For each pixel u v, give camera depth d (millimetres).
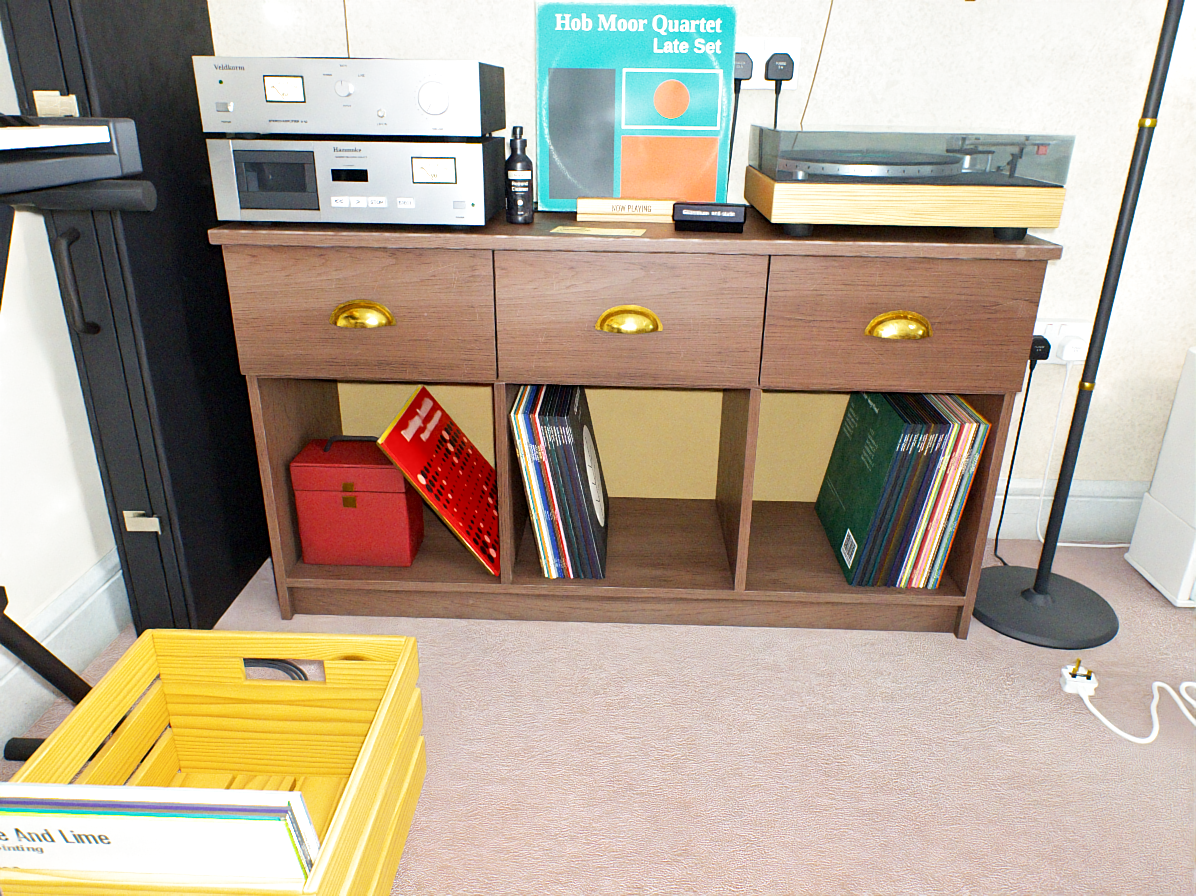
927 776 1242
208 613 1535
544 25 1372
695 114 1410
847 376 1362
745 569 1518
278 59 1219
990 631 1584
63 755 942
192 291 1451
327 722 1157
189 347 1445
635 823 1154
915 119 1617
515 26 1578
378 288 1331
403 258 1313
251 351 1374
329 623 1577
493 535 1643
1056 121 1611
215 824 724
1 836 746
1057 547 1886
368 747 926
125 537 1432
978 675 1462
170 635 1112
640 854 1107
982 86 1593
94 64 1172
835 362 1354
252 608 1618
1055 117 1609
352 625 1572
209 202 1502
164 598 1474
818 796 1204
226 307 1576
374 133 1252
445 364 1373
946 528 1510
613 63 1387
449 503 1562
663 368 1365
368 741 934
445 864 1089
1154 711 1372
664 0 1555
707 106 1405
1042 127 1616
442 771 1238
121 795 750
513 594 1574
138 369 1323
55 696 1366
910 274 1300
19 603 1300
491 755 1269
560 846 1117
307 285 1332
